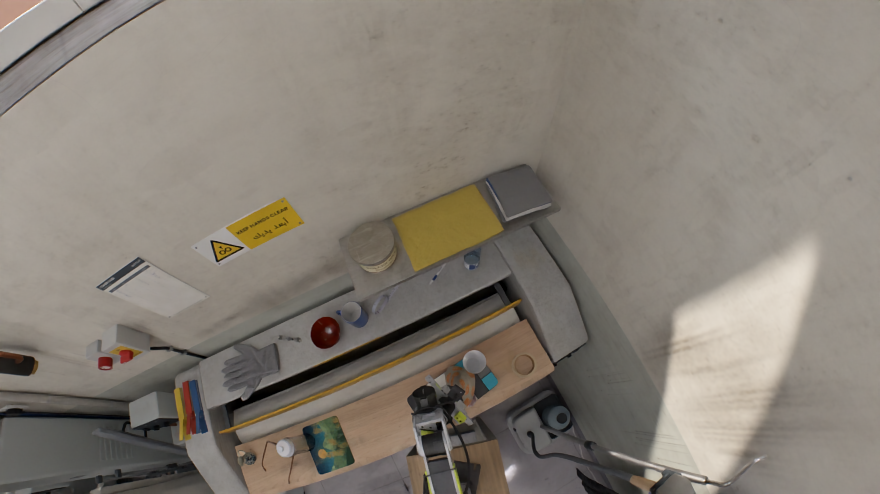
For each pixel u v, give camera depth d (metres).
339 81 0.468
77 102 0.205
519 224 0.881
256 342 1.019
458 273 1.156
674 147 0.502
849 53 0.144
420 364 1.115
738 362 0.493
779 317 0.372
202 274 0.657
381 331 1.053
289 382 1.047
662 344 0.757
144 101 0.281
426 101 0.602
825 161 0.227
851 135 0.180
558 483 1.618
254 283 0.818
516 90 0.685
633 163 0.633
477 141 0.793
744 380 0.480
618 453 0.726
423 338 1.163
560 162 0.913
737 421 0.511
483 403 1.031
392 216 0.898
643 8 0.394
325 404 1.031
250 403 0.984
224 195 0.523
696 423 0.672
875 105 0.141
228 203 0.545
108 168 0.306
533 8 0.489
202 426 0.837
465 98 0.643
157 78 0.271
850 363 0.235
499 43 0.542
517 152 0.921
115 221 0.380
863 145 0.170
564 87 0.727
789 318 0.350
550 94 0.747
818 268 0.279
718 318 0.532
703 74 0.364
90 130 0.244
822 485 0.269
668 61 0.416
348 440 0.959
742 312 0.461
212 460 0.802
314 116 0.502
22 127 0.163
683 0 0.316
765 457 0.302
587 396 1.425
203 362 0.965
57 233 0.294
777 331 0.381
